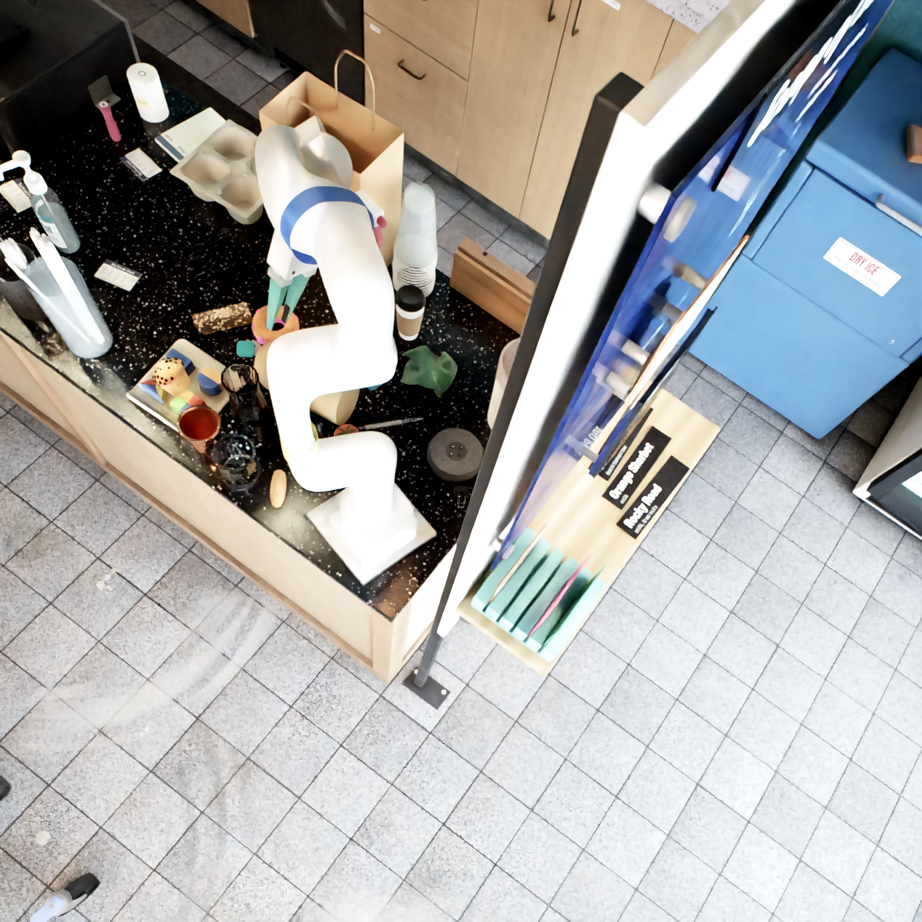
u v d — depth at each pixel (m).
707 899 1.886
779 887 1.920
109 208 1.370
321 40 2.308
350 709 1.916
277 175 0.713
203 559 1.991
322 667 1.941
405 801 1.861
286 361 0.757
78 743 1.801
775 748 2.039
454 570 1.016
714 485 2.286
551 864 1.860
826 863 1.956
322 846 1.801
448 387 1.346
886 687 2.147
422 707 1.943
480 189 2.386
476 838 1.856
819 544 2.269
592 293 0.440
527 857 1.858
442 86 2.160
